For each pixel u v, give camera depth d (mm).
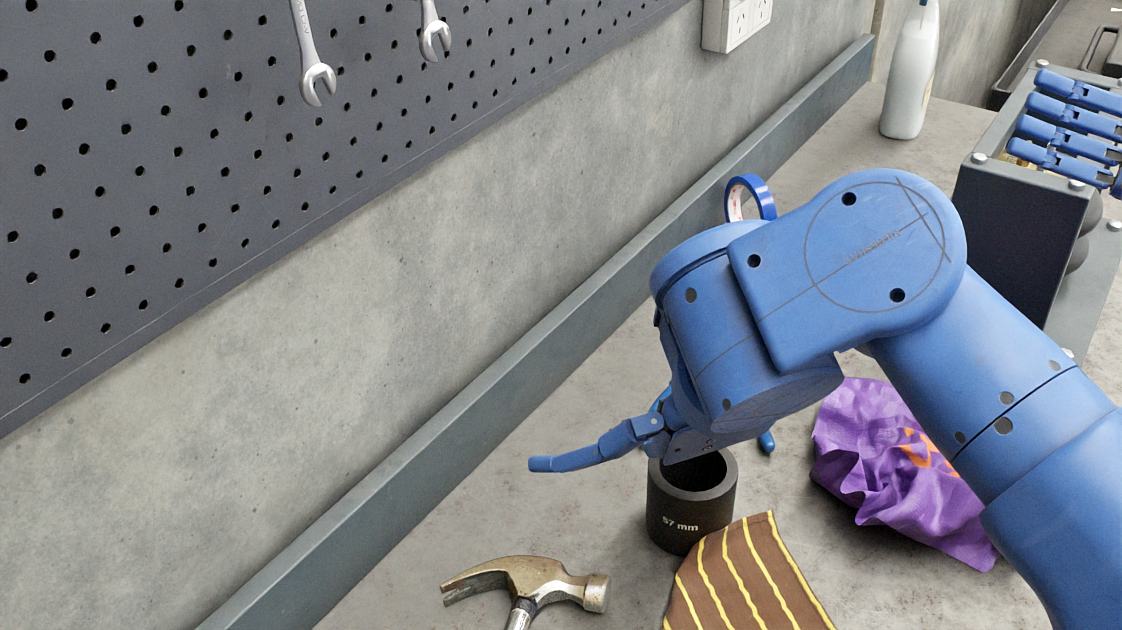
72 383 502
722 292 485
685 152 1109
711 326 485
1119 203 1219
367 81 611
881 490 816
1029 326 432
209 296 563
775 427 914
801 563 787
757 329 474
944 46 2067
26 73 425
